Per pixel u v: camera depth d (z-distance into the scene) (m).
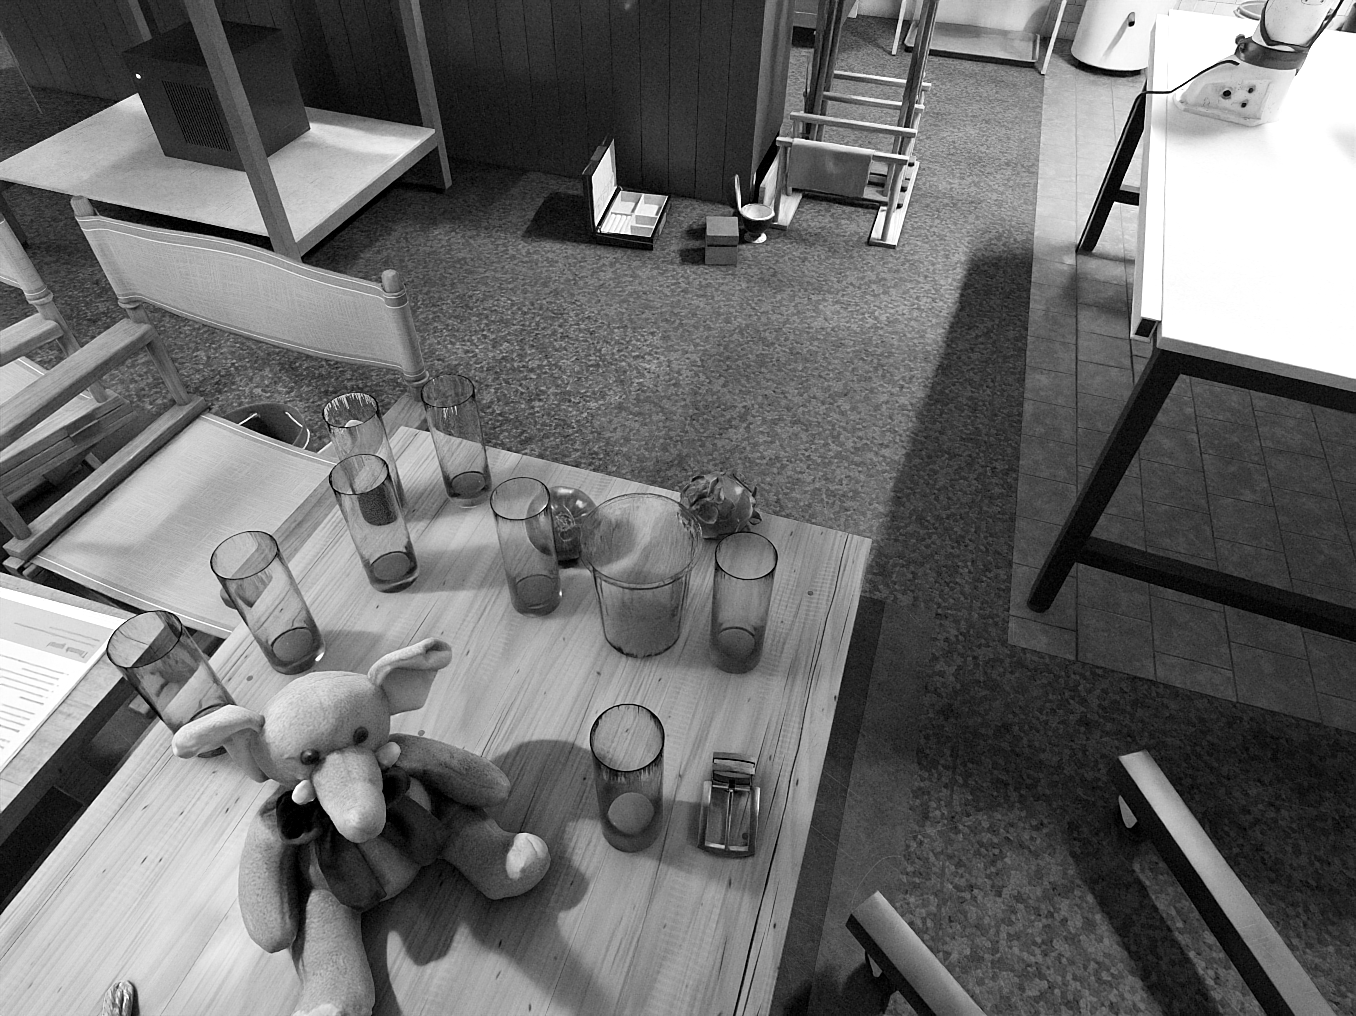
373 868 0.654
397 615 0.902
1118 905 1.426
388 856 0.658
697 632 0.894
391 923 0.694
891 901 1.424
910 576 1.898
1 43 3.976
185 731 0.589
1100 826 1.517
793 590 0.933
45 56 3.514
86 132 2.821
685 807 0.765
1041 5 4.186
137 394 2.277
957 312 2.605
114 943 0.680
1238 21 2.325
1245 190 1.652
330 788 0.602
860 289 2.683
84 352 1.345
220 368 2.357
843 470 2.125
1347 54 2.166
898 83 3.067
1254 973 1.243
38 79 3.610
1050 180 3.207
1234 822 1.526
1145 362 2.446
